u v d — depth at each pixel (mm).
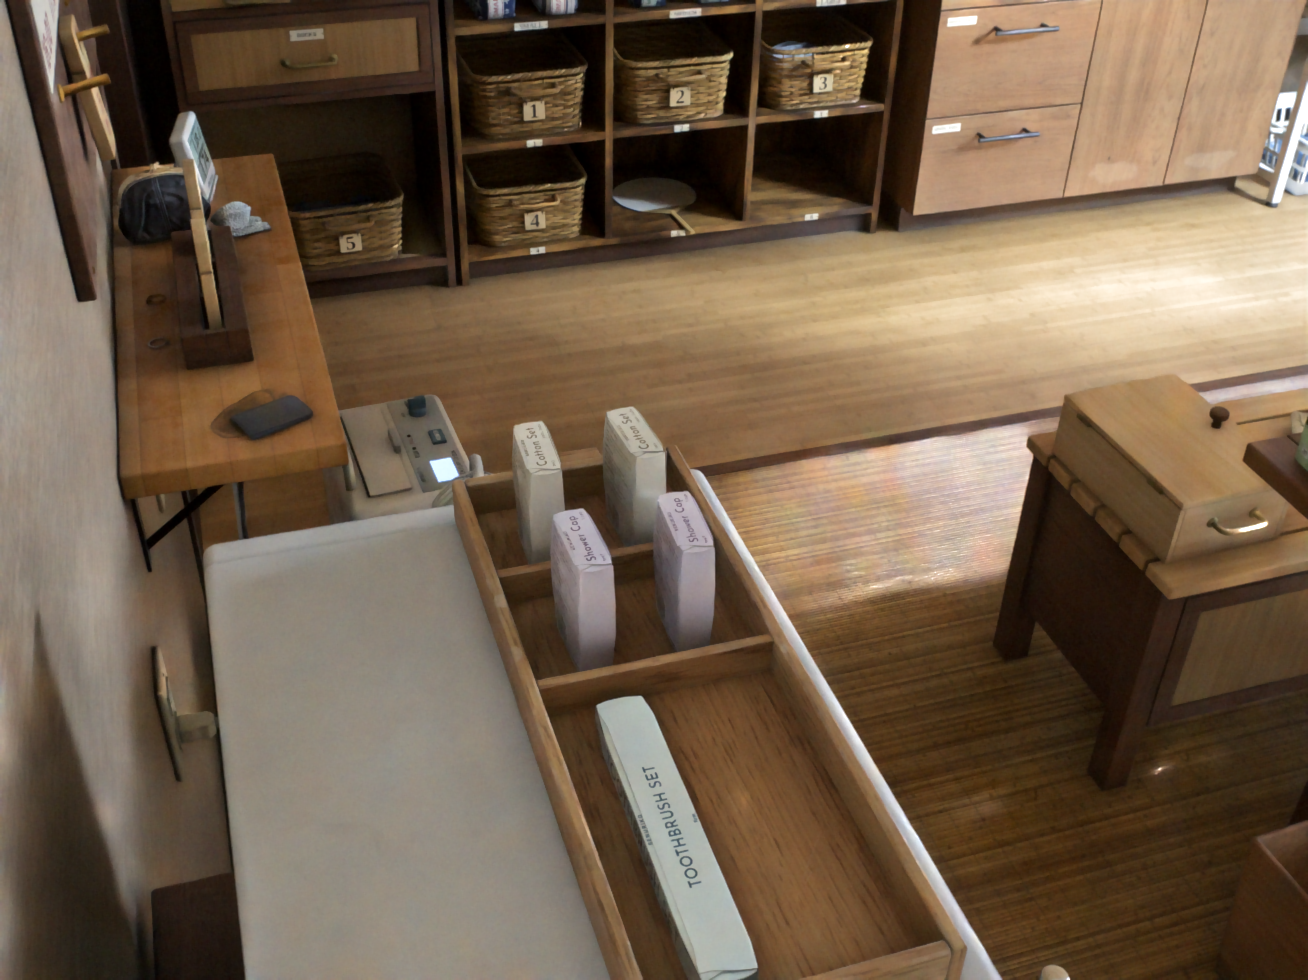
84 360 1203
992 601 2519
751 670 700
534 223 3395
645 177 3770
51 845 701
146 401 1412
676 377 3106
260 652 716
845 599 2515
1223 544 1945
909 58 3490
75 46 1274
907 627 2458
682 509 698
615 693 680
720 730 671
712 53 3451
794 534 2664
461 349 3183
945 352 3219
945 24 3334
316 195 3495
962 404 3043
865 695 2322
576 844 589
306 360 1482
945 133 3505
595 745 661
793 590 2533
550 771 623
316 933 581
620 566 749
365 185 3526
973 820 2112
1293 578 2001
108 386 1368
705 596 690
